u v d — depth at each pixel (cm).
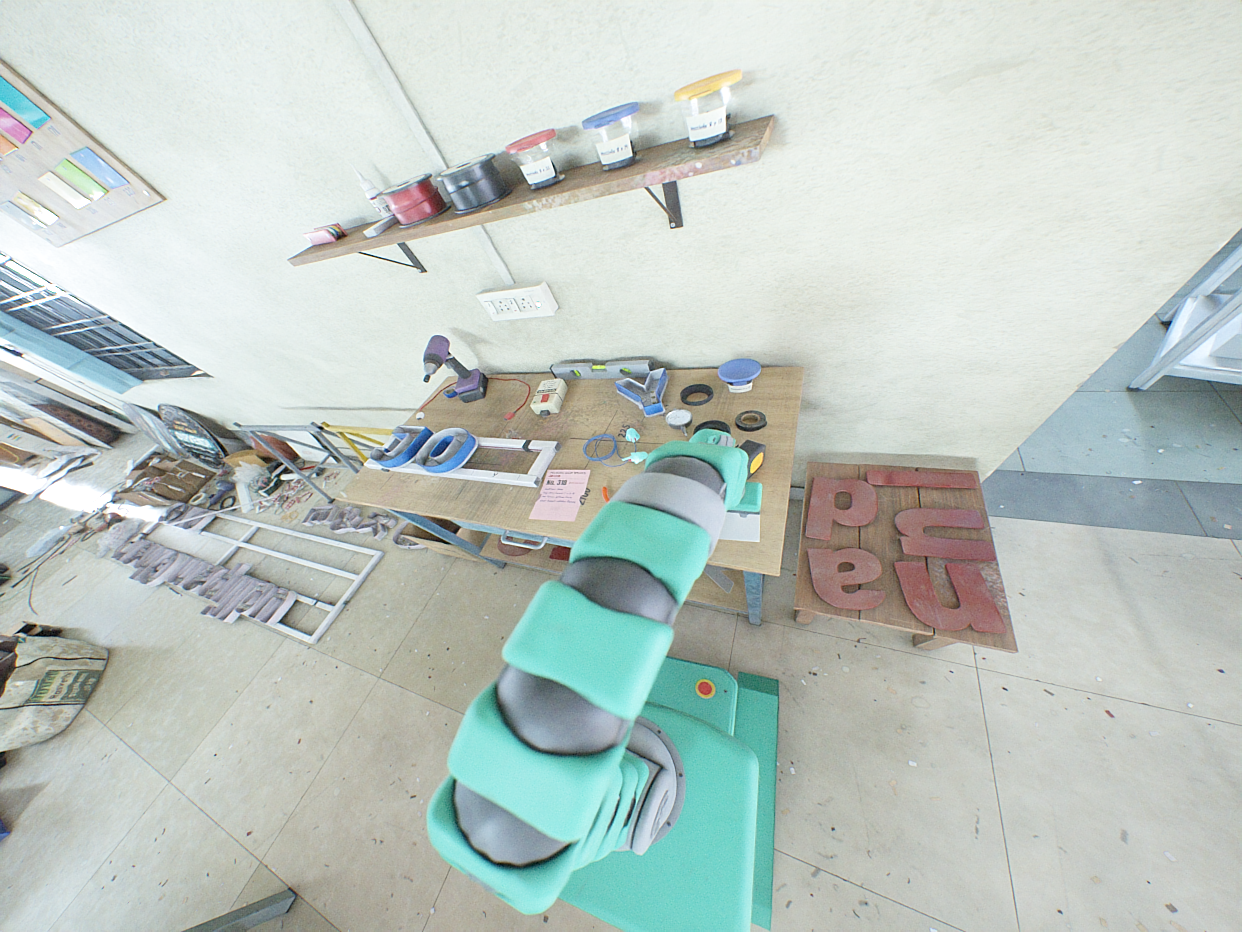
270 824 123.9
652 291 85.1
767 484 72.1
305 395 188.4
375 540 197.1
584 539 25.6
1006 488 131.3
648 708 65.6
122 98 77.7
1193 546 107.8
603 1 49.2
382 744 130.9
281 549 212.3
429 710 134.1
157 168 90.8
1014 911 77.5
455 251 89.4
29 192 108.5
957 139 51.8
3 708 161.7
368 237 76.0
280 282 116.3
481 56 57.2
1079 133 48.5
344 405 186.7
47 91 80.7
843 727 102.5
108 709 171.7
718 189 64.3
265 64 65.6
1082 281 62.4
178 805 135.7
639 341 99.3
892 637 112.5
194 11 61.5
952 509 93.9
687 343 95.6
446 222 66.2
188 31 64.2
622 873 53.4
